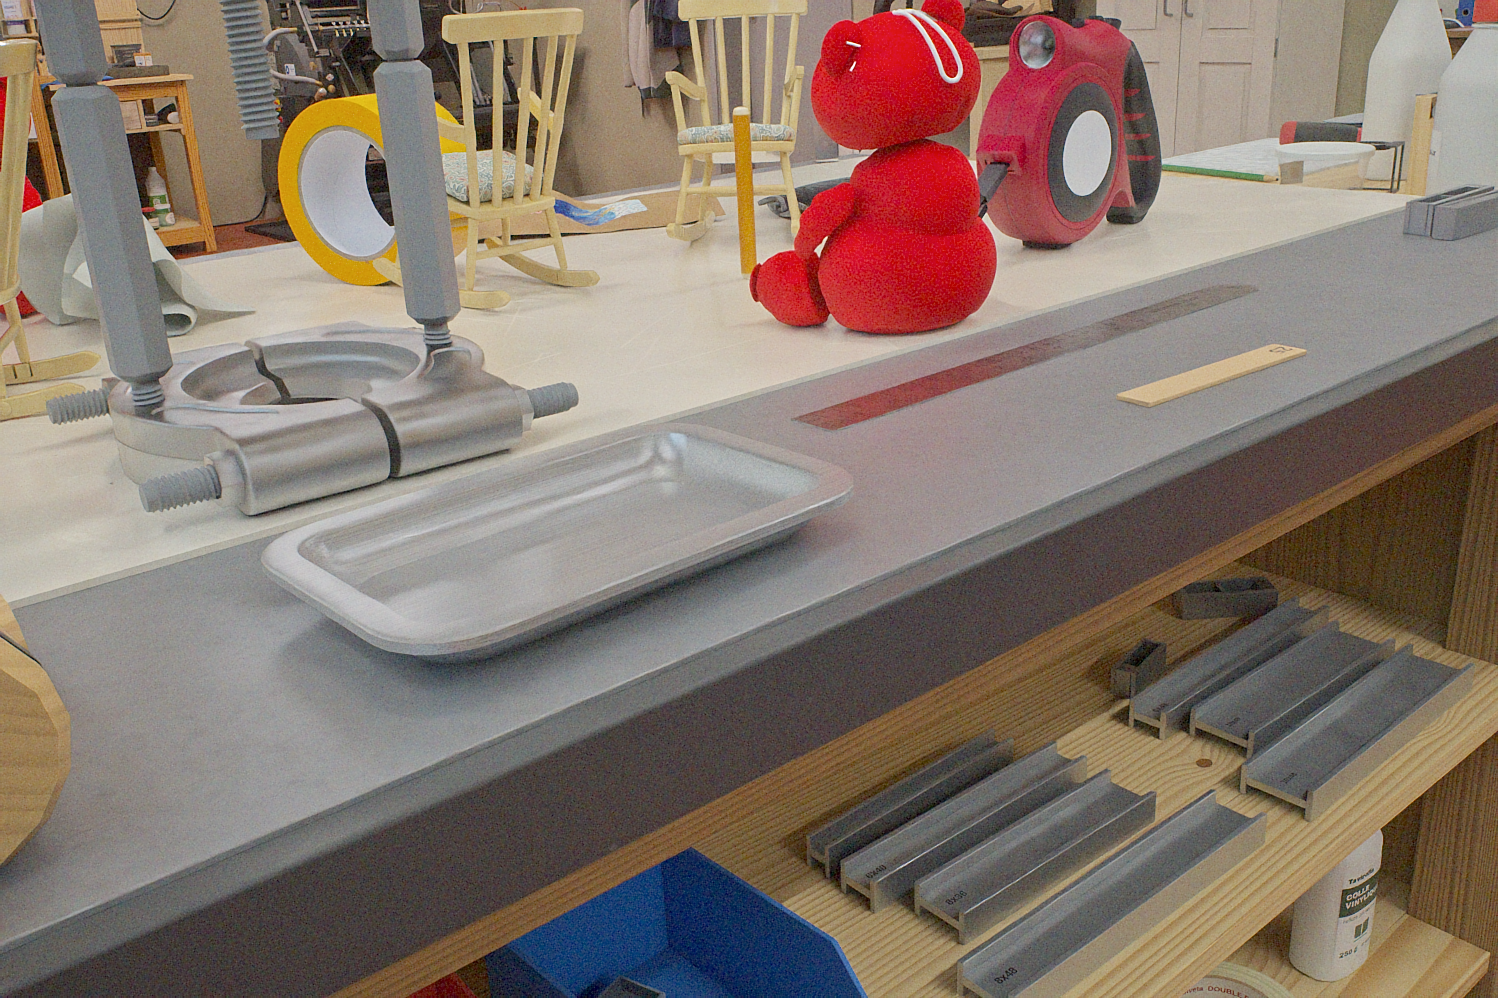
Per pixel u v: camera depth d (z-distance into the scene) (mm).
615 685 354
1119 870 733
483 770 322
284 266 939
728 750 370
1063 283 768
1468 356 627
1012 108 813
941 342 668
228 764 326
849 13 5407
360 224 892
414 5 536
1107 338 657
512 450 533
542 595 366
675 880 682
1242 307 707
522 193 778
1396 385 586
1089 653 995
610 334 706
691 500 468
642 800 353
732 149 893
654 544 432
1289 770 816
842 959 594
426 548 435
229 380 580
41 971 262
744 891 637
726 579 414
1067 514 456
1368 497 1029
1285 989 958
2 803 279
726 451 478
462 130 742
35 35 6262
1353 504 1040
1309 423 542
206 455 469
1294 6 3761
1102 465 493
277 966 294
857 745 470
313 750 330
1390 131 1313
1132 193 944
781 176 1254
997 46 4348
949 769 835
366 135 820
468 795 317
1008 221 844
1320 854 759
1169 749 868
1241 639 970
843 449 523
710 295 784
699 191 909
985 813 776
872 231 653
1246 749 864
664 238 971
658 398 591
